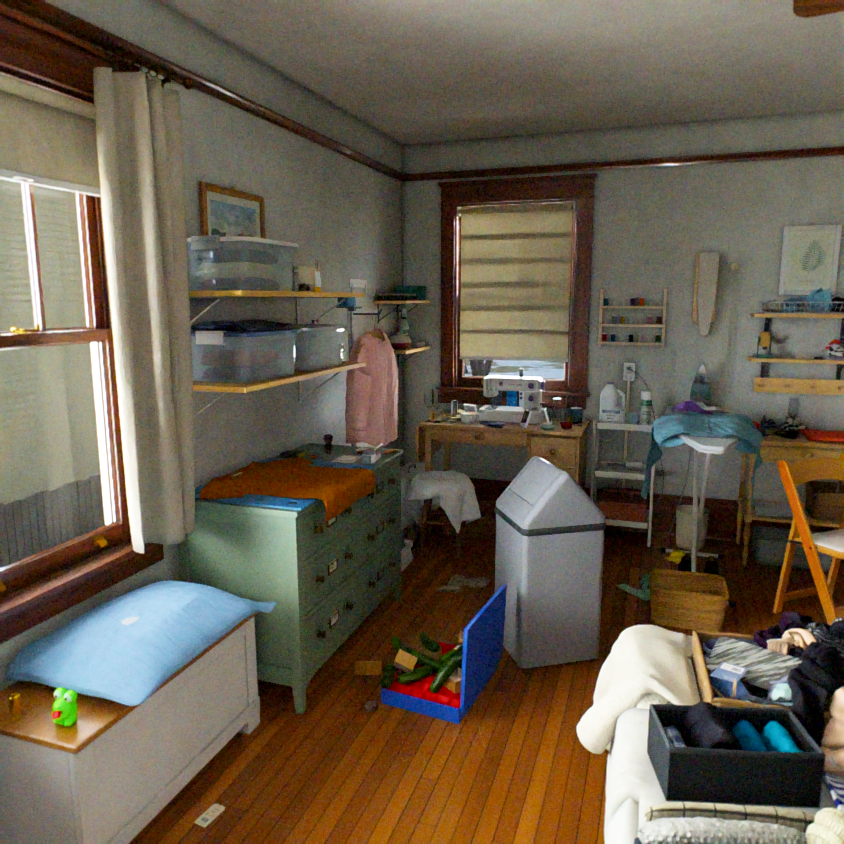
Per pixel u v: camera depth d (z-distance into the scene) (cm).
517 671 292.1
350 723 256.5
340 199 393.4
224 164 289.3
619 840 123.5
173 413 233.6
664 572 353.5
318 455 337.1
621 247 443.1
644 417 425.7
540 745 243.6
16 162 198.5
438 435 449.0
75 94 216.0
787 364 423.0
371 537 314.3
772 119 404.9
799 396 423.6
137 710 193.5
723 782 128.1
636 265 441.9
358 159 410.6
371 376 362.9
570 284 464.6
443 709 257.6
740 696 153.2
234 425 306.2
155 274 222.9
